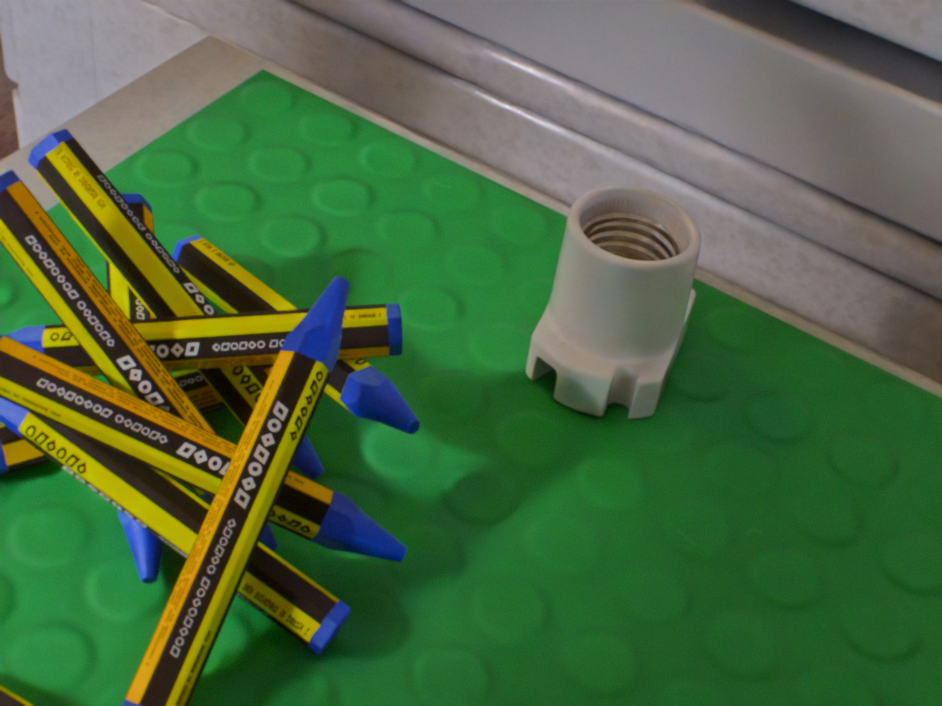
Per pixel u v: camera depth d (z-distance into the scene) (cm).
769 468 40.2
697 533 38.2
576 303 39.9
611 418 40.9
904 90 45.9
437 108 56.8
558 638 35.4
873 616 36.9
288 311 36.9
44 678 33.2
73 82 68.6
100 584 35.2
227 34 61.1
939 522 39.4
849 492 39.8
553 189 55.7
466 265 45.0
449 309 43.5
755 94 48.6
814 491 39.7
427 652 34.8
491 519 37.9
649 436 40.6
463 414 40.5
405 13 55.3
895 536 38.9
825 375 43.1
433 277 44.4
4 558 35.4
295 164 47.7
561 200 55.8
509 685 34.3
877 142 47.1
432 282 44.3
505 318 43.4
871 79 46.2
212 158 47.5
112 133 48.4
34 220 34.5
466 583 36.3
